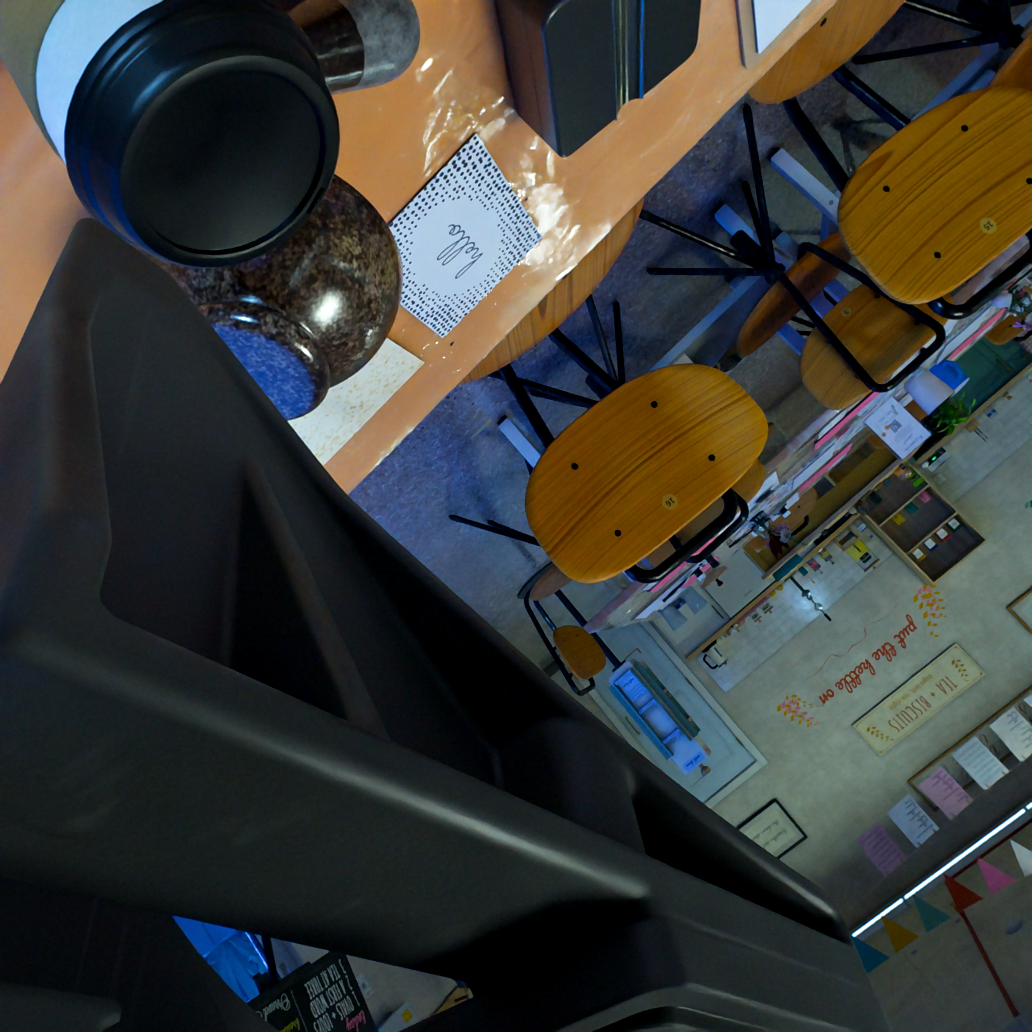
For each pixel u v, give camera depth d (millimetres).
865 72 2584
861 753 7945
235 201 209
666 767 8511
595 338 2805
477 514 3422
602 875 64
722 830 92
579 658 3194
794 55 1115
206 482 83
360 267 308
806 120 1241
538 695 91
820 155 1237
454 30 357
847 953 93
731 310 2627
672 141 548
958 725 7703
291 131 203
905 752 7826
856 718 7979
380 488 2601
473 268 506
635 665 4918
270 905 58
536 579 5061
